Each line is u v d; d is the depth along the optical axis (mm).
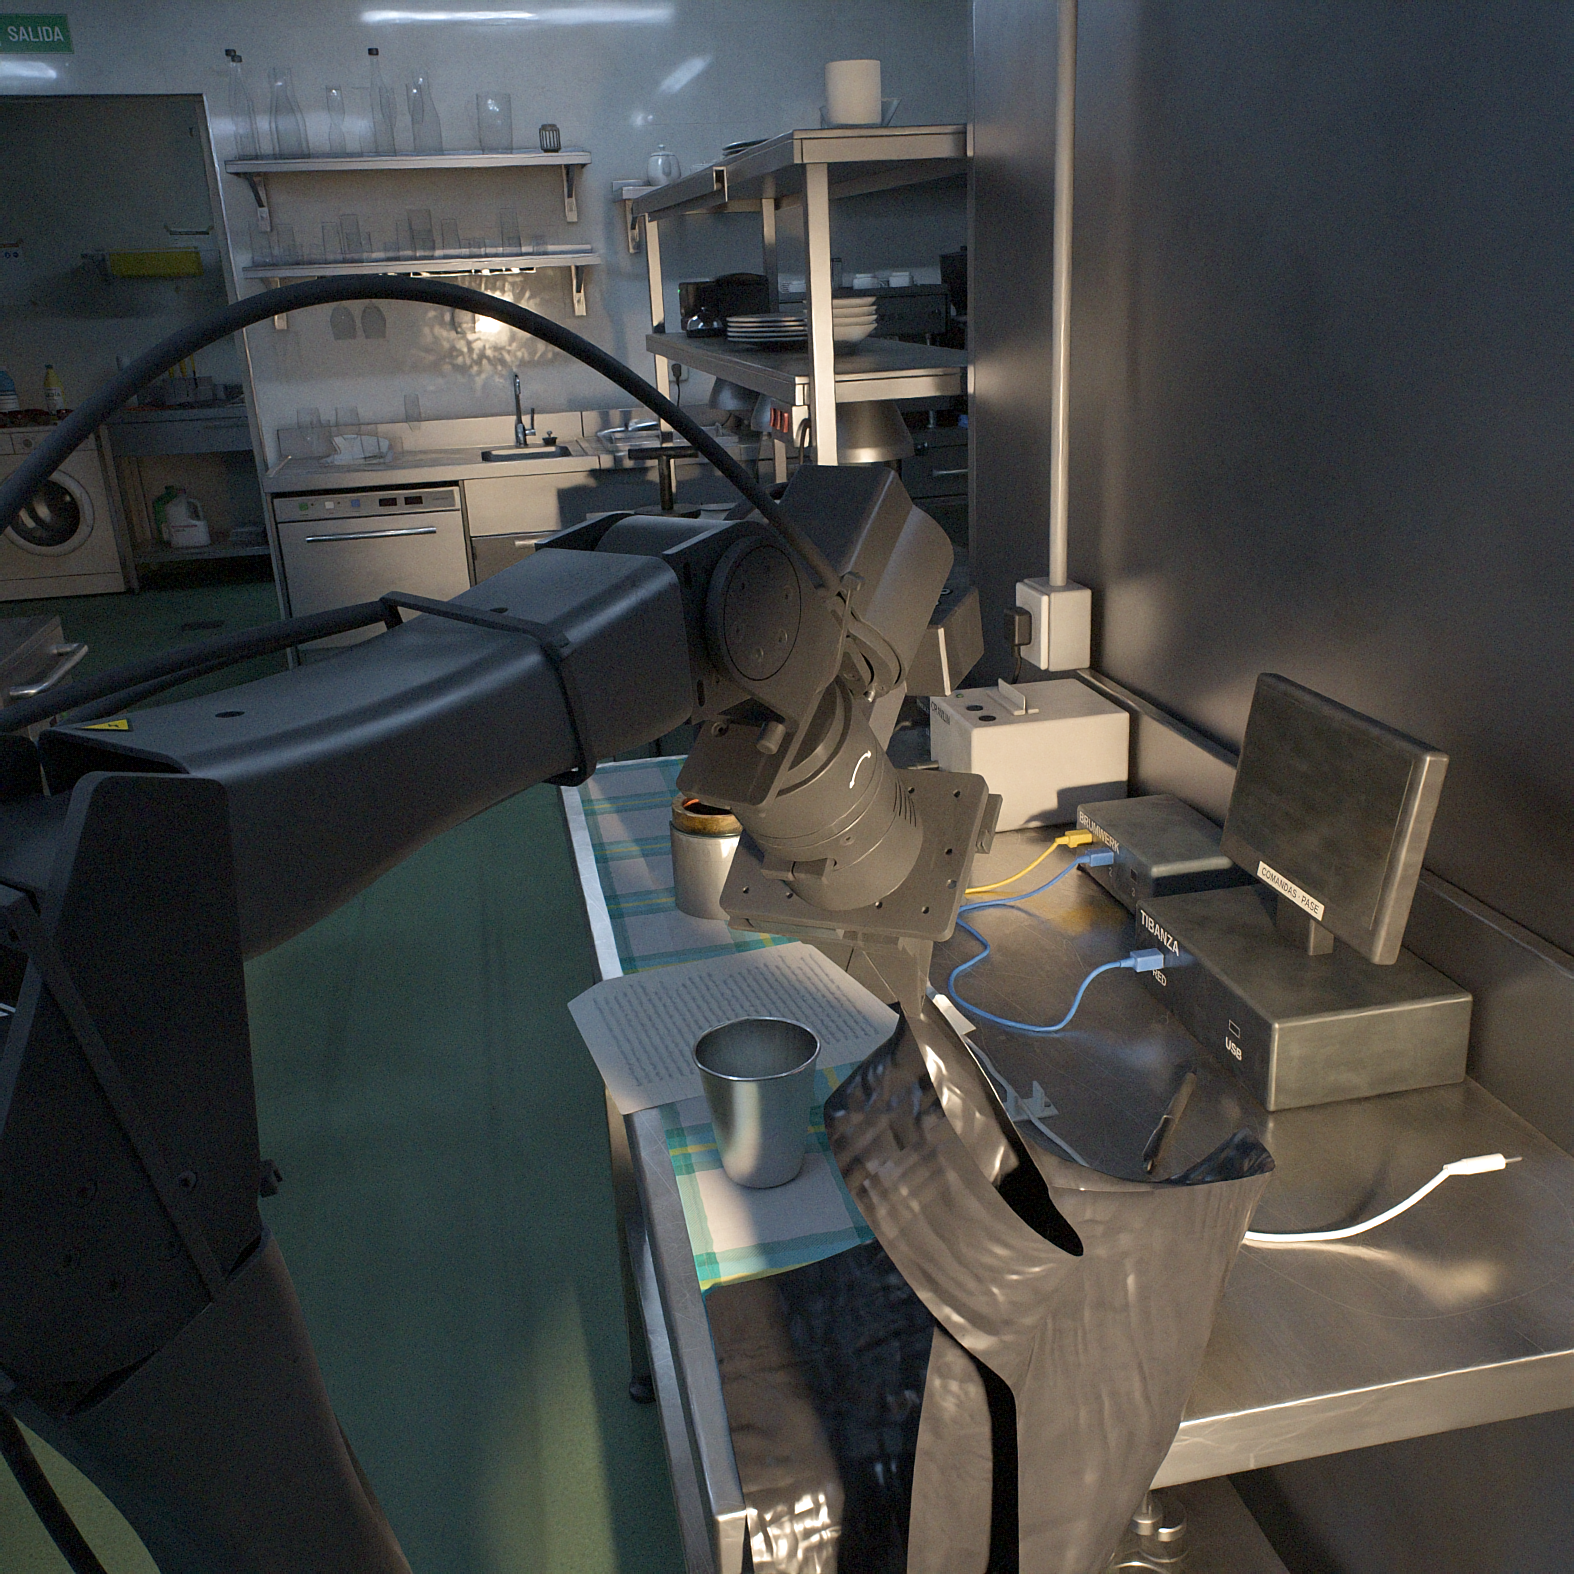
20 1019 293
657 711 449
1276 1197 950
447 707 379
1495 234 990
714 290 3450
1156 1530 1294
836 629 516
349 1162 2685
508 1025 3144
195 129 7730
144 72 4938
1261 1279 876
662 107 5286
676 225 5413
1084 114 1584
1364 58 1108
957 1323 641
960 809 612
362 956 3501
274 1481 367
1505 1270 876
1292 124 1207
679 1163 1013
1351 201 1140
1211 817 1413
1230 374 1342
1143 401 1518
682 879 1391
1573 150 917
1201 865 1311
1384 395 1124
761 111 5357
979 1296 635
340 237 5200
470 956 3473
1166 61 1399
